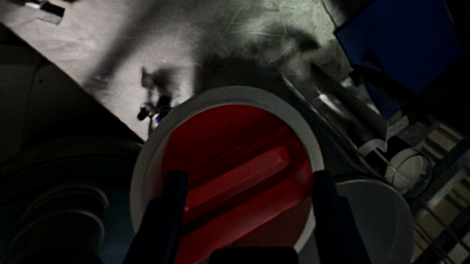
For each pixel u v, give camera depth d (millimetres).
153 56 522
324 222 181
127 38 501
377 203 423
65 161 816
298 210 260
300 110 440
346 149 376
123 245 769
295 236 245
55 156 827
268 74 608
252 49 583
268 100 245
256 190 213
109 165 842
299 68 631
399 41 700
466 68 807
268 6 574
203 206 279
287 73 624
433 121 442
